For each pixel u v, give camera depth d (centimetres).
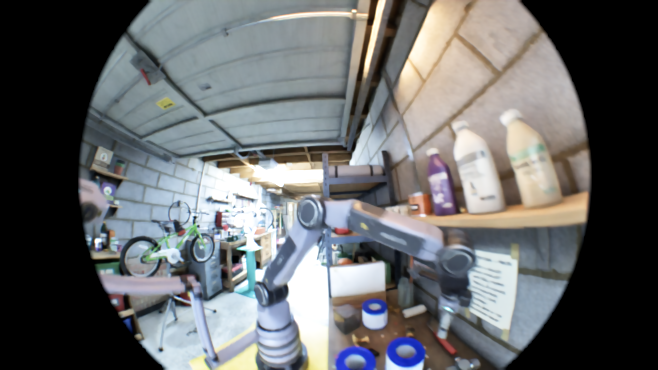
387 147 88.3
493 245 20.9
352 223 23.6
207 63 42.7
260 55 47.1
